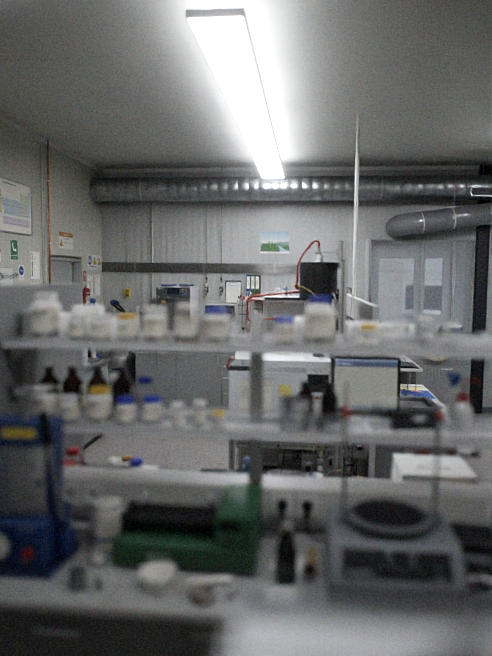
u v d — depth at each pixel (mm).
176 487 2182
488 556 1883
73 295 2751
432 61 4131
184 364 7833
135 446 6405
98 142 6754
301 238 8249
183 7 3338
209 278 8429
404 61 4138
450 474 2458
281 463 4182
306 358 3877
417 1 3236
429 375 7712
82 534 2149
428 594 1621
